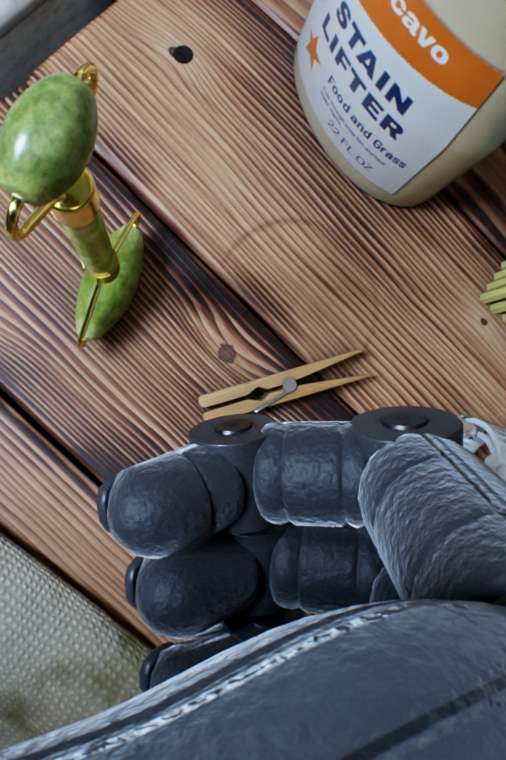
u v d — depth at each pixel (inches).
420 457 2.87
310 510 3.39
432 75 6.65
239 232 9.58
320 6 7.86
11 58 11.02
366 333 9.84
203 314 9.47
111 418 9.21
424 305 10.01
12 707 8.10
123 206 9.33
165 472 3.24
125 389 9.26
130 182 9.38
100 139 9.30
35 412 9.05
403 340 9.93
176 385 9.37
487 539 2.09
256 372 9.57
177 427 9.36
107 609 9.10
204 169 9.53
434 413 3.51
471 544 2.11
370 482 3.05
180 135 9.48
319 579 3.72
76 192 4.82
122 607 9.14
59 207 4.80
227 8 9.66
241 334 9.55
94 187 4.86
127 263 8.57
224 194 9.56
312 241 9.75
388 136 8.06
